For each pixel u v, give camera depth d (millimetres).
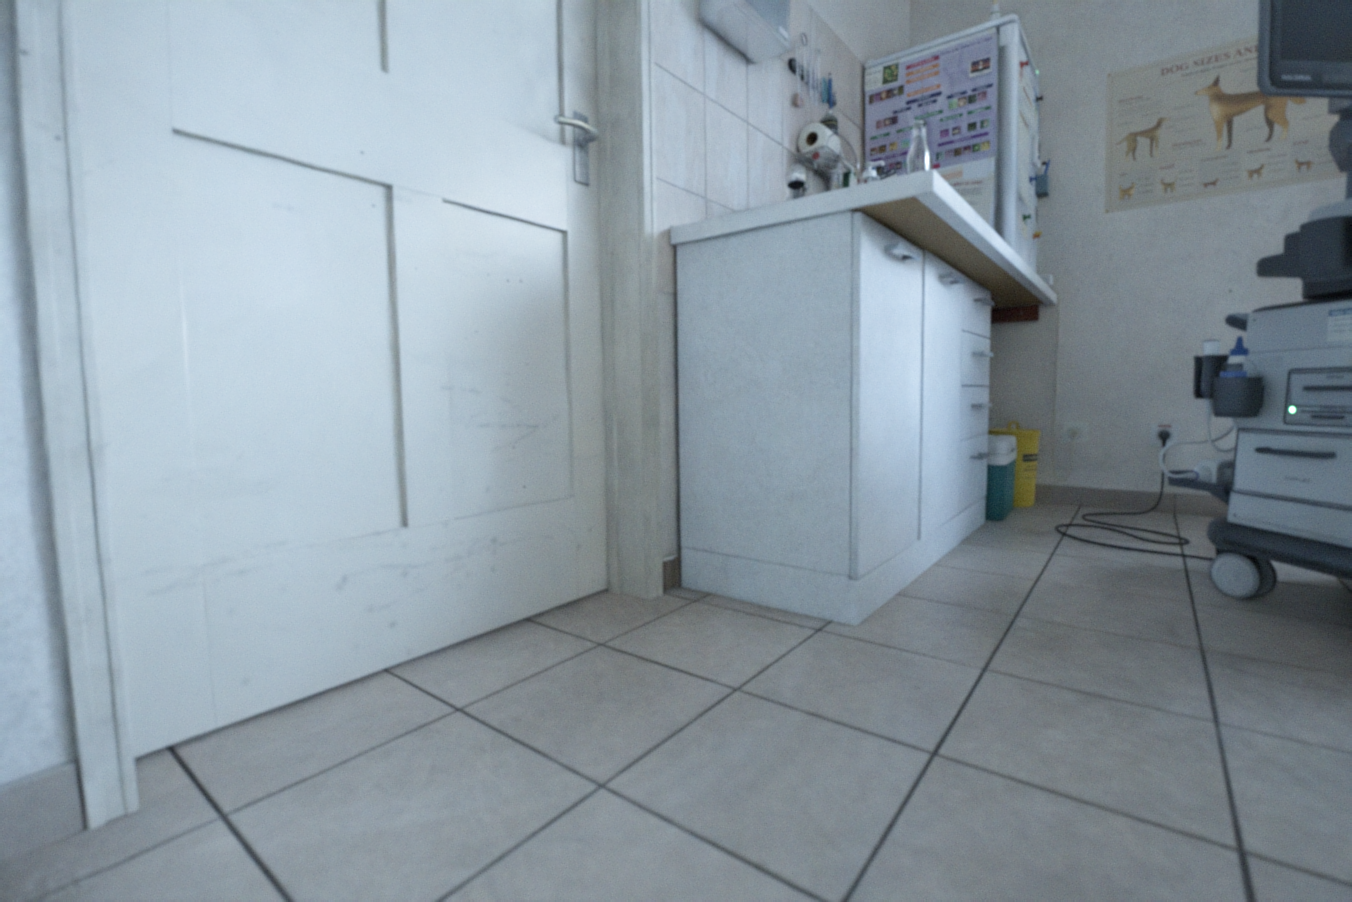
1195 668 998
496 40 1173
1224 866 579
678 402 1471
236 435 861
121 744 666
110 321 739
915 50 2146
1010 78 1974
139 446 766
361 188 985
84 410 637
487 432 1193
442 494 1106
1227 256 2113
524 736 835
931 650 1095
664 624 1241
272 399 896
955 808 675
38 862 600
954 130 2089
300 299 921
